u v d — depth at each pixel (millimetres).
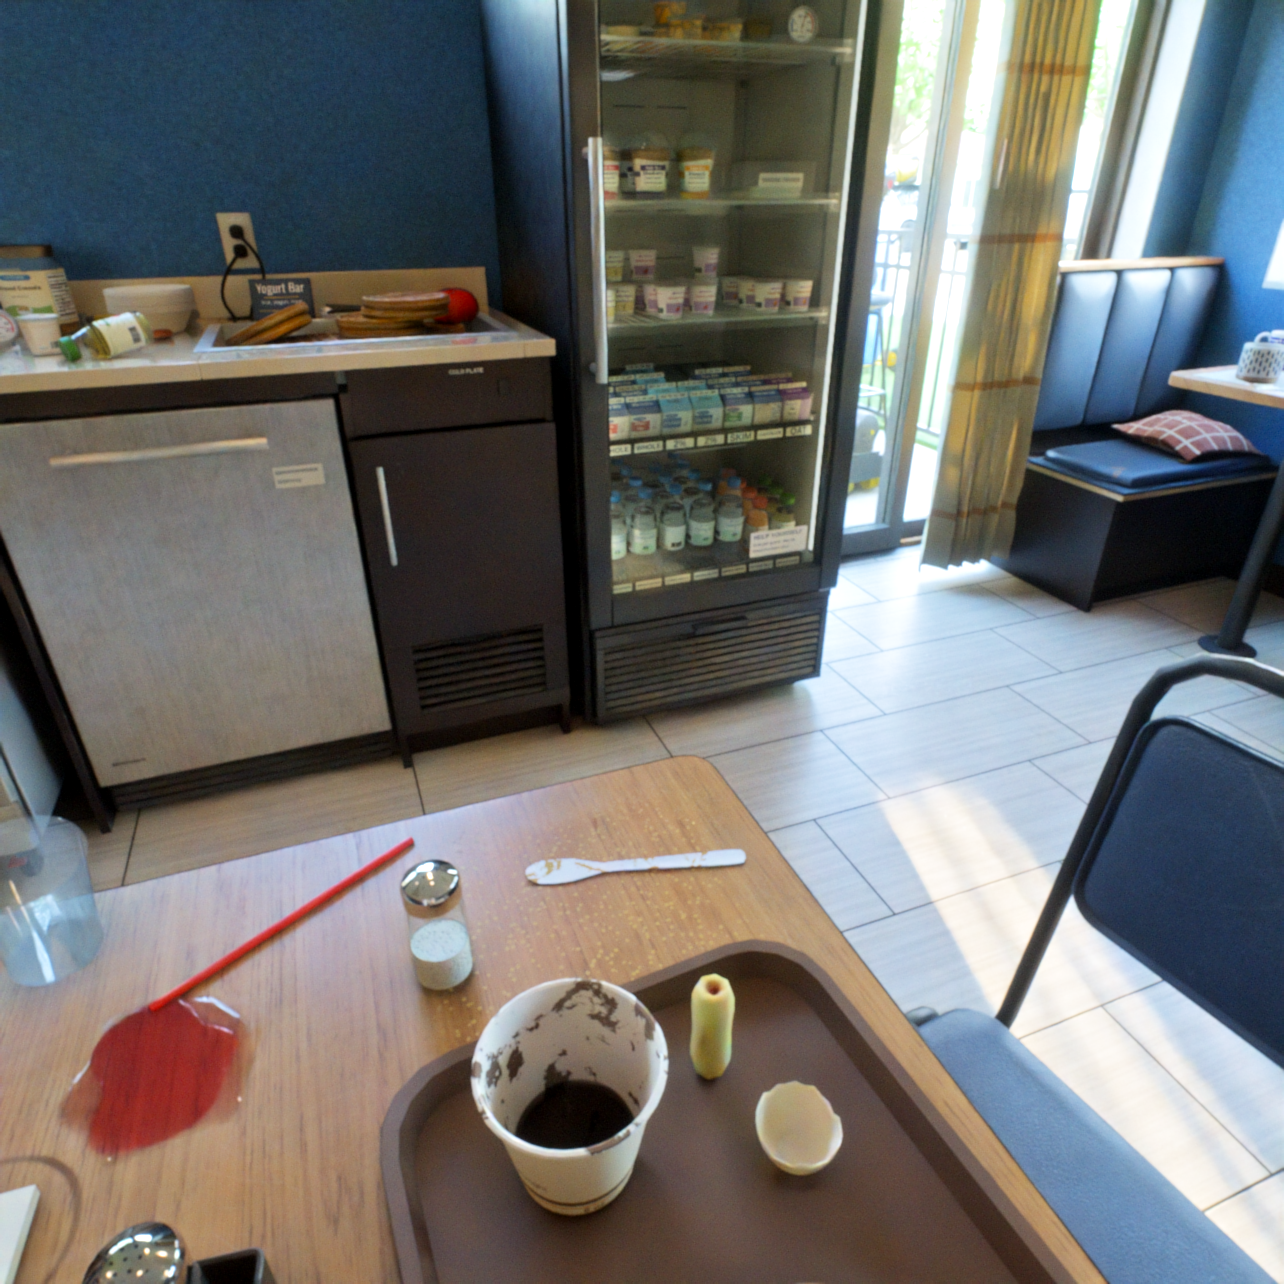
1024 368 2700
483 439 1669
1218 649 2431
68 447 1444
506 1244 395
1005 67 2232
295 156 1861
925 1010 896
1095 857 768
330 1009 513
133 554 1556
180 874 617
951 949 1485
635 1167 425
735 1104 454
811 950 551
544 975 535
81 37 1653
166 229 1837
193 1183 423
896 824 1781
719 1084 465
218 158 1815
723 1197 412
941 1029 831
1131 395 2828
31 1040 496
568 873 613
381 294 1737
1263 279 2649
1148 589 2803
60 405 1408
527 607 1872
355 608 1756
